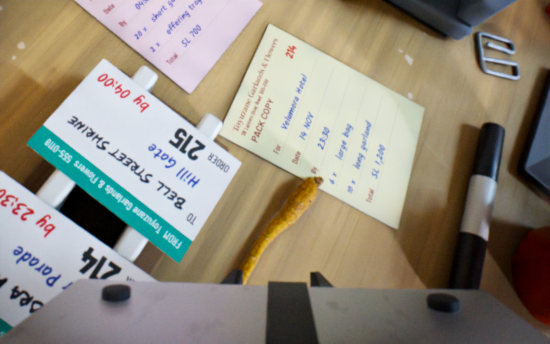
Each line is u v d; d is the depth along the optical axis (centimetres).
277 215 29.4
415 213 32.3
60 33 31.7
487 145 34.6
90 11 32.7
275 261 28.7
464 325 8.5
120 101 26.4
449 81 38.1
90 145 24.9
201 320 8.8
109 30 32.7
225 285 10.9
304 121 33.1
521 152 36.8
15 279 21.4
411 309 9.4
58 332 8.2
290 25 36.7
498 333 8.2
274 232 28.7
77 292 10.3
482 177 33.2
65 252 22.4
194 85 32.2
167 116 26.7
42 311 9.2
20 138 28.1
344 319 8.9
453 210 33.1
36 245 22.2
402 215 32.0
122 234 23.7
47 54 30.8
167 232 24.0
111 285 10.2
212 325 8.6
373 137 33.9
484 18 37.1
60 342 7.8
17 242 22.1
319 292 10.4
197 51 33.4
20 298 21.1
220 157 26.4
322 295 10.2
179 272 27.1
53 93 29.8
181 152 26.0
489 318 8.8
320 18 37.7
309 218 30.4
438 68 38.4
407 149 34.2
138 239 23.6
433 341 7.9
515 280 31.7
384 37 38.5
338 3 38.8
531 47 42.2
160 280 26.6
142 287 10.7
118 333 8.2
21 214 22.6
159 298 10.0
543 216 34.7
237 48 34.6
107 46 32.1
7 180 23.2
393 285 29.8
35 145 24.2
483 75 39.3
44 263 22.0
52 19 32.0
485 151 34.3
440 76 38.1
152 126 26.2
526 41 42.4
